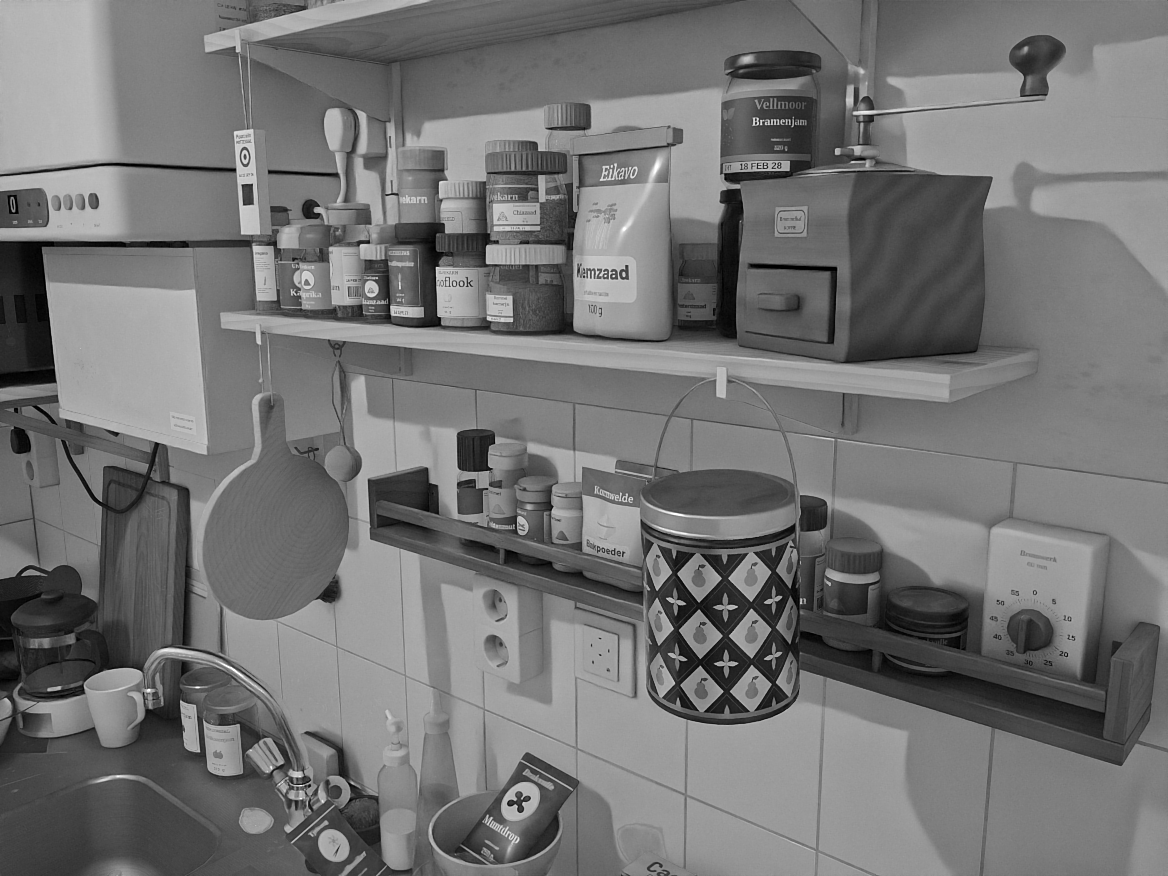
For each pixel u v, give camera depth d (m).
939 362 0.661
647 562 0.707
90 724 1.633
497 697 1.215
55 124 1.084
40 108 1.101
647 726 1.064
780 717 0.952
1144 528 0.722
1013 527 0.750
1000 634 0.758
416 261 0.915
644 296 0.783
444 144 1.129
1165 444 0.706
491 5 0.857
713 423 0.949
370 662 1.378
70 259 1.337
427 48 1.053
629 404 1.014
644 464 1.011
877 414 0.843
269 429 1.085
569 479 1.081
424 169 0.996
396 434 1.263
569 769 1.152
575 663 1.108
